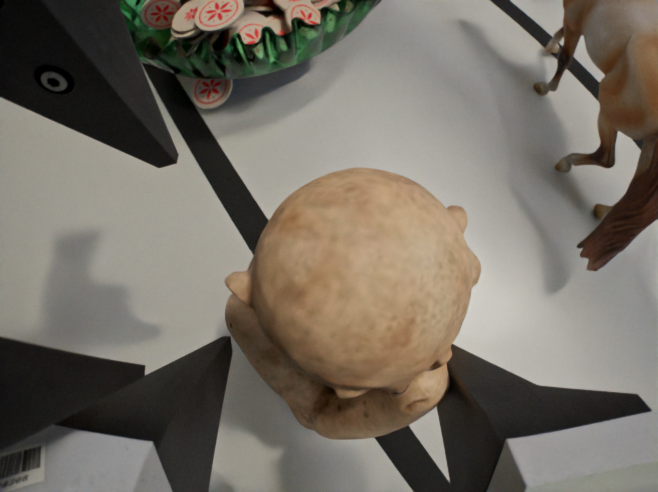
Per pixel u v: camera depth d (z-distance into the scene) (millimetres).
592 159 222
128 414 72
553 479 54
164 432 68
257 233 262
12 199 282
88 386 59
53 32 51
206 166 279
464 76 295
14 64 57
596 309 236
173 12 265
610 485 55
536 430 67
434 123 282
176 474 71
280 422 226
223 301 249
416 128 281
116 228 268
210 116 292
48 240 268
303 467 217
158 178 278
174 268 257
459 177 268
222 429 225
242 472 217
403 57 302
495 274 247
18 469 52
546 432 67
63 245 266
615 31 169
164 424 70
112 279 257
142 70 75
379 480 213
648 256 244
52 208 276
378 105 288
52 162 290
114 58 65
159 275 256
